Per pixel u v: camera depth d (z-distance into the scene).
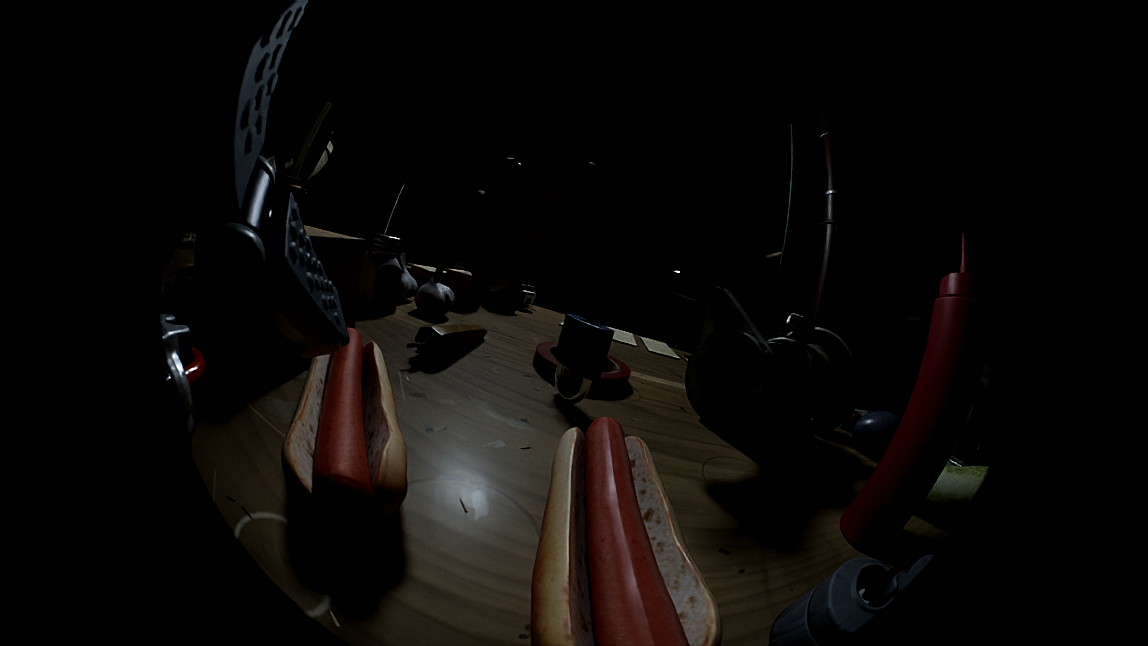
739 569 0.057
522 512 0.083
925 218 0.867
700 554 0.070
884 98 0.357
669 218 2.360
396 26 0.571
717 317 0.158
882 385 1.109
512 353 0.284
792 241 0.610
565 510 0.064
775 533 0.077
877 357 1.537
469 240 0.064
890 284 1.584
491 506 0.081
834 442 0.195
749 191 2.252
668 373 0.380
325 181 1.476
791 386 0.138
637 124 1.882
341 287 0.132
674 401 0.267
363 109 1.463
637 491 0.088
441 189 2.482
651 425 0.199
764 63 0.767
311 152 0.257
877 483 0.058
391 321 0.243
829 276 0.530
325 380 0.079
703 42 0.805
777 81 0.847
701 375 0.148
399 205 2.508
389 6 0.419
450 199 2.600
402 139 2.072
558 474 0.084
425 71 1.296
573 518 0.062
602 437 0.105
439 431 0.117
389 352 0.177
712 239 2.327
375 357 0.108
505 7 0.605
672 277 0.148
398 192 0.731
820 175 0.583
